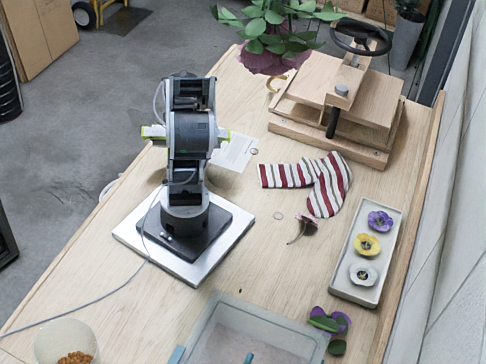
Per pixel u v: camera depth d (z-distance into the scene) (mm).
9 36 2633
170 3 3560
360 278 1016
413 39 3045
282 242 1085
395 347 784
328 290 1004
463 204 681
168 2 3569
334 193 1179
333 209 1147
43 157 2451
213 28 3360
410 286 876
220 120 1331
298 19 3540
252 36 723
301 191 1187
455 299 540
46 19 2835
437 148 1188
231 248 1065
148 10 3460
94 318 930
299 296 1000
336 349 916
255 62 741
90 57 3043
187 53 3134
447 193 843
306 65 1355
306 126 1296
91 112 2699
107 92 2822
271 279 1022
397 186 1223
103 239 1053
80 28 3266
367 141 1258
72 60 3012
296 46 723
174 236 1035
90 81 2881
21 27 2672
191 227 1015
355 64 1252
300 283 1020
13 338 883
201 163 893
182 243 1025
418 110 1437
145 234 1045
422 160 1263
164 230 1043
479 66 917
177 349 781
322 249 1081
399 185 1226
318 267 1049
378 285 1014
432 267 743
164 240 1026
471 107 875
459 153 853
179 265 1008
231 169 1216
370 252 1053
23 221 2183
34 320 913
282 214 1133
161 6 3522
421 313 693
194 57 3110
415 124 1392
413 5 2920
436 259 735
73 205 2268
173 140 710
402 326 799
